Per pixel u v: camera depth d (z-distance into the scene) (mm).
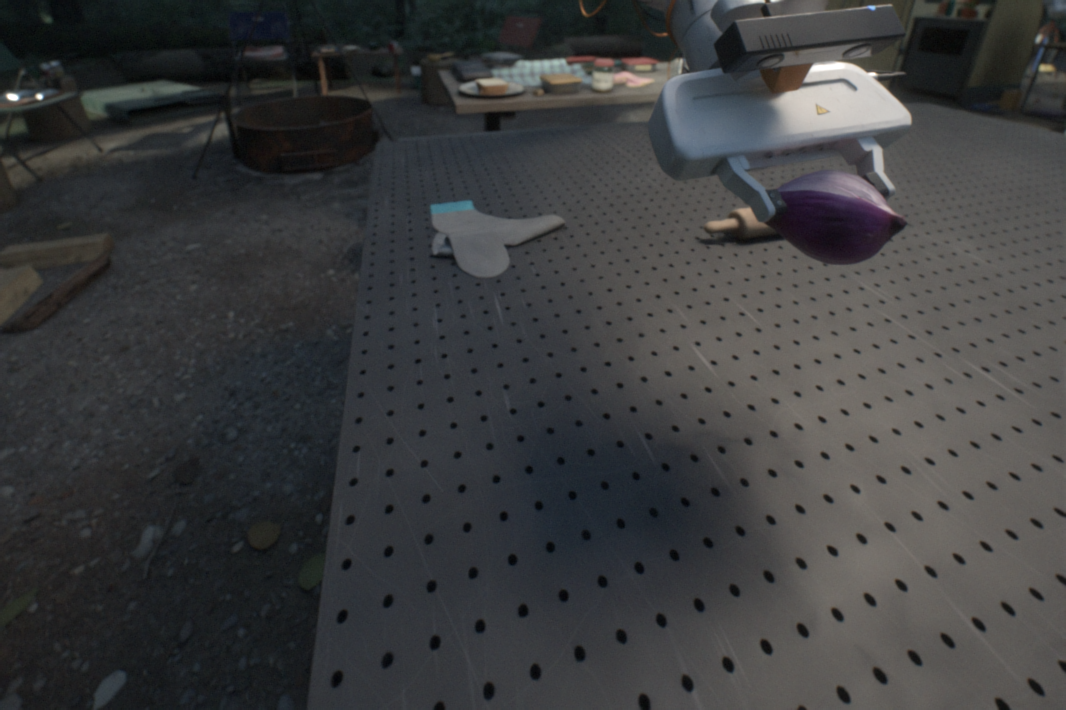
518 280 544
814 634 248
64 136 3264
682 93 346
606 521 299
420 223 670
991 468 337
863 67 4085
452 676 231
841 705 224
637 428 363
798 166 915
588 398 389
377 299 507
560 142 1033
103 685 745
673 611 257
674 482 324
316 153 2710
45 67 3154
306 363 1386
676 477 327
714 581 270
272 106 3269
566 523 298
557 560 279
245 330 1516
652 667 235
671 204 744
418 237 633
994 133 1157
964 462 341
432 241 624
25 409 1226
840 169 903
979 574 275
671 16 433
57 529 961
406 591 263
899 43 4120
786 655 240
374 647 241
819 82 366
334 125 2780
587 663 236
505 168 879
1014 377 418
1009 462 342
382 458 337
